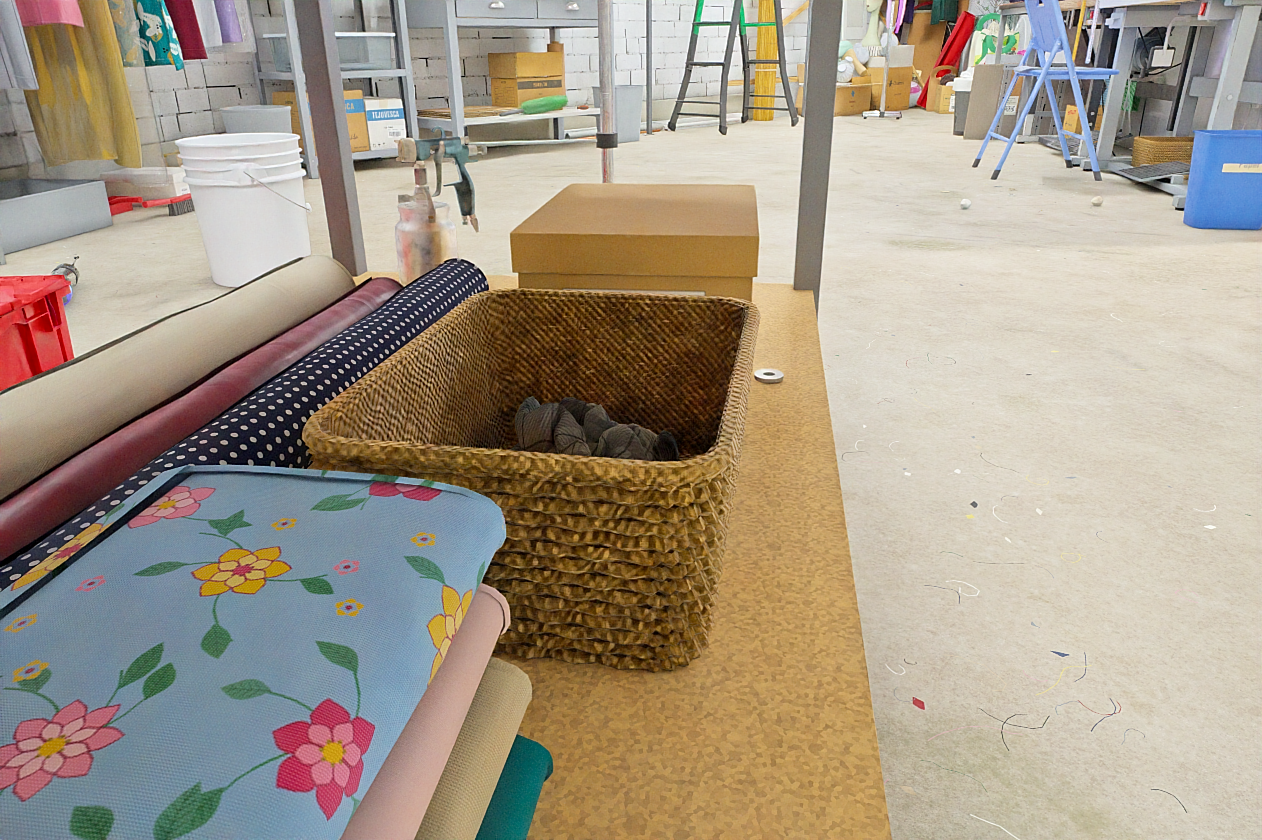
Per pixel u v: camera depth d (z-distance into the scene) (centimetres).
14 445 71.7
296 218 229.5
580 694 55.3
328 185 150.4
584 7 488.0
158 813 23.3
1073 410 146.5
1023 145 511.7
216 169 213.9
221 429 72.8
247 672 28.5
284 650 29.7
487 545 39.2
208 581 33.3
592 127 587.9
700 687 55.8
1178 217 302.1
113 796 23.8
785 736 51.7
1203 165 277.2
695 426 85.9
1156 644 89.8
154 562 34.6
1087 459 129.4
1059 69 374.7
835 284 224.1
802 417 95.6
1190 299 207.6
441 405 74.3
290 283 113.9
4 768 24.8
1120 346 176.6
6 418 72.8
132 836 22.6
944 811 70.6
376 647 30.8
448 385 75.7
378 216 321.5
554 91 512.9
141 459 73.7
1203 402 149.0
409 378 68.4
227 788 24.3
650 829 45.7
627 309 83.3
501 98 506.8
